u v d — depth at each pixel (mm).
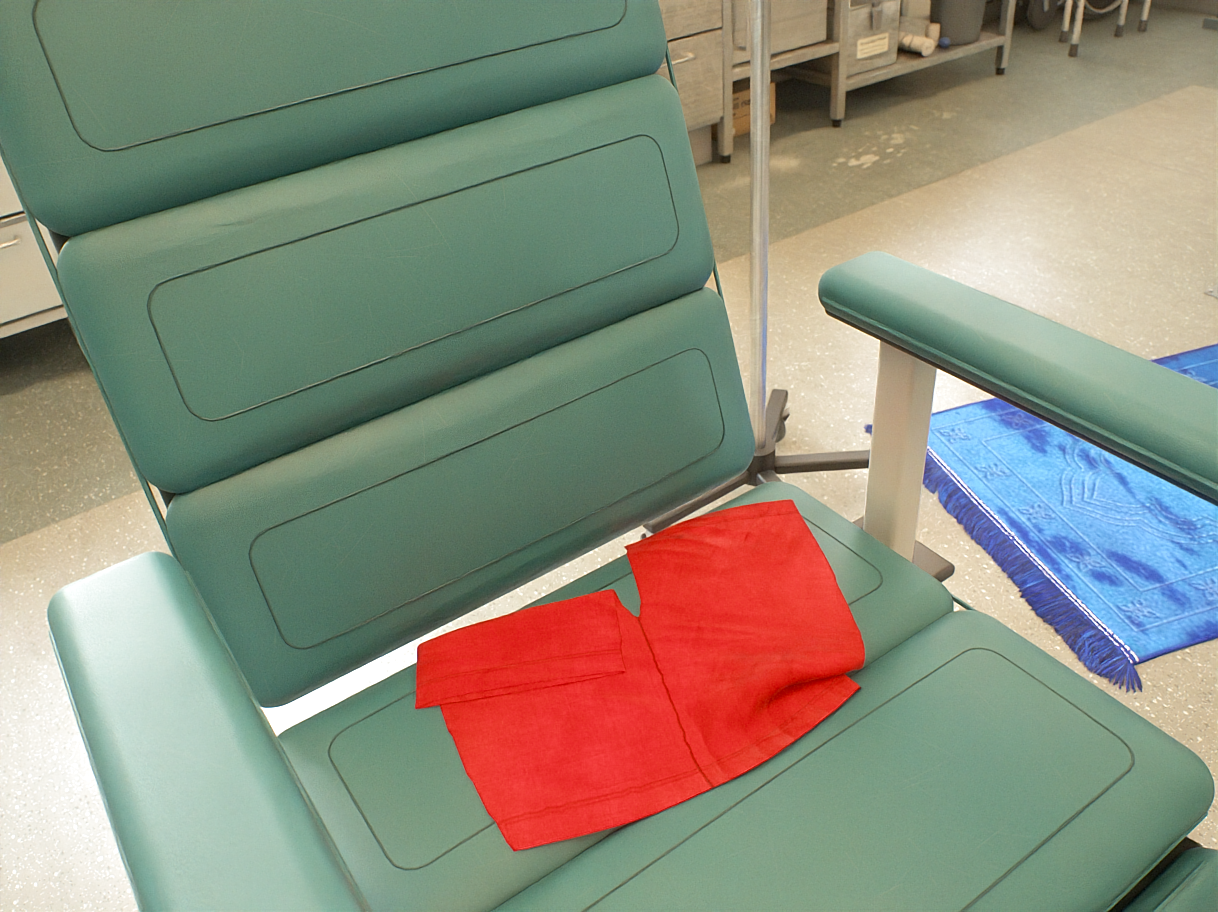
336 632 798
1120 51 4058
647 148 867
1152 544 1672
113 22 645
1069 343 720
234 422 731
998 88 3754
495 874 663
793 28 3245
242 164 706
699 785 700
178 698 507
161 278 690
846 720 731
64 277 670
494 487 838
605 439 888
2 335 2328
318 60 710
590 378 875
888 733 715
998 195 2926
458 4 753
